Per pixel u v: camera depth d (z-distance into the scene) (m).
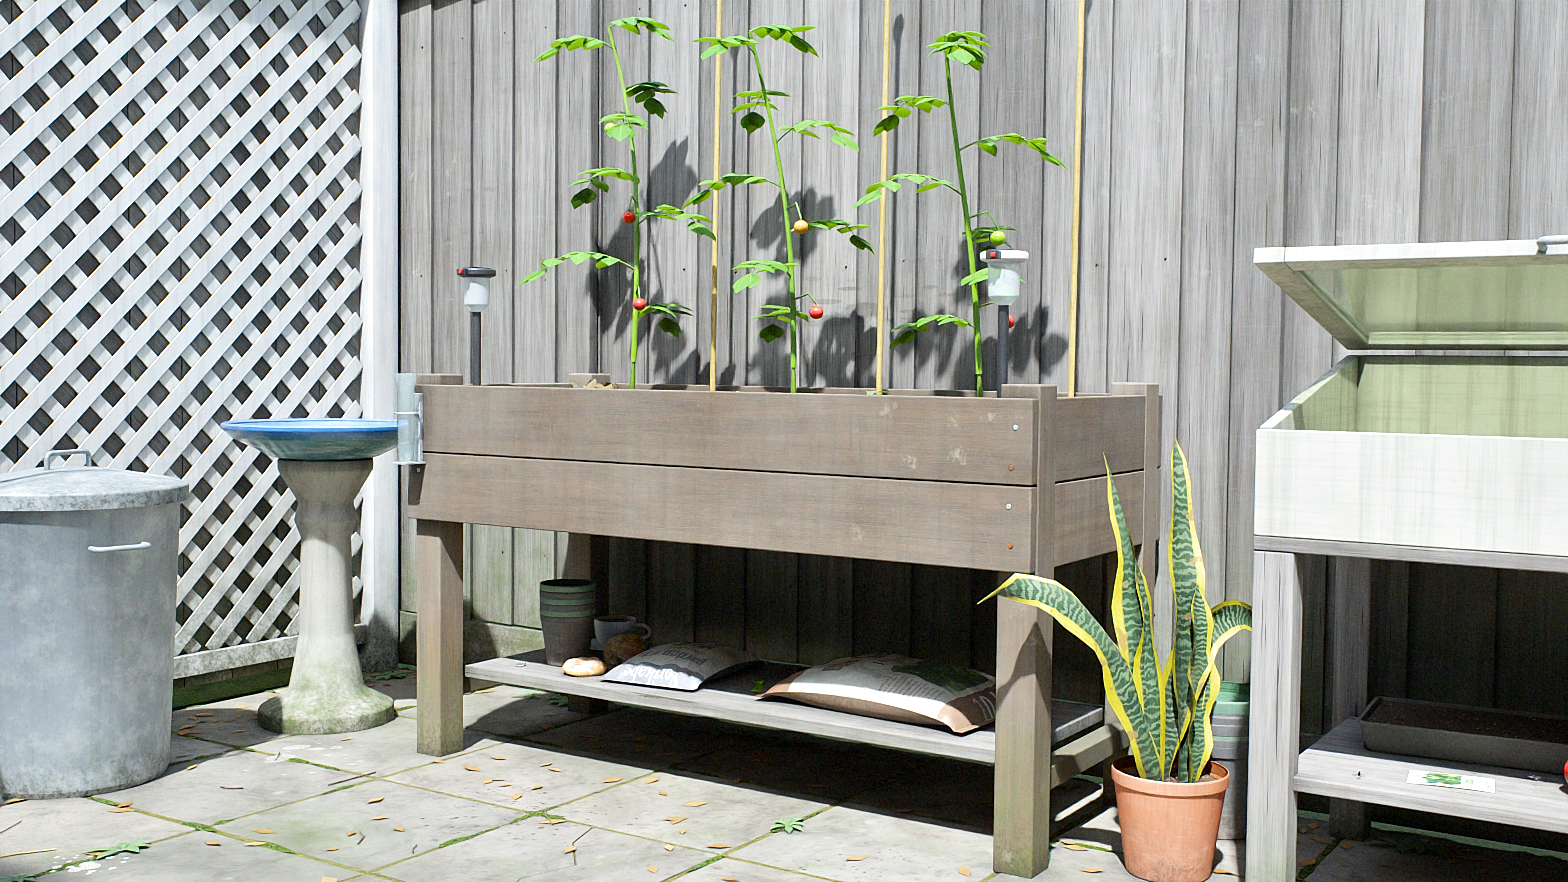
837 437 2.652
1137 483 2.856
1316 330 2.838
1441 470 2.164
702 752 3.299
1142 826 2.493
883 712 2.806
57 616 2.871
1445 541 2.164
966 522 2.524
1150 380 3.014
